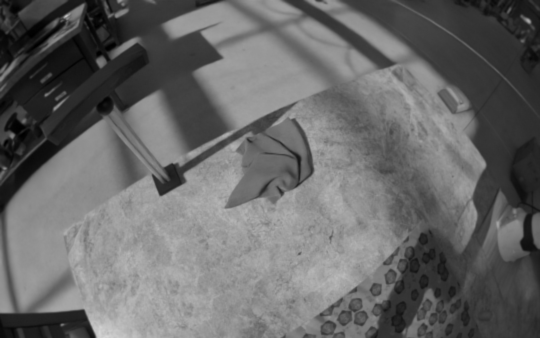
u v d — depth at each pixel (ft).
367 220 1.534
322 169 1.678
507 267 1.307
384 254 1.436
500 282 1.253
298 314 1.275
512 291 1.214
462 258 1.406
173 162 1.656
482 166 1.799
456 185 1.682
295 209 1.551
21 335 0.860
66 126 0.633
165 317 1.217
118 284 1.270
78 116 0.664
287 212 1.540
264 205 1.554
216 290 1.318
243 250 1.429
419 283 1.340
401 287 1.335
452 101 5.158
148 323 1.185
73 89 3.227
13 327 0.852
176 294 1.287
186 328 1.200
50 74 2.567
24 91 2.306
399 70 2.275
